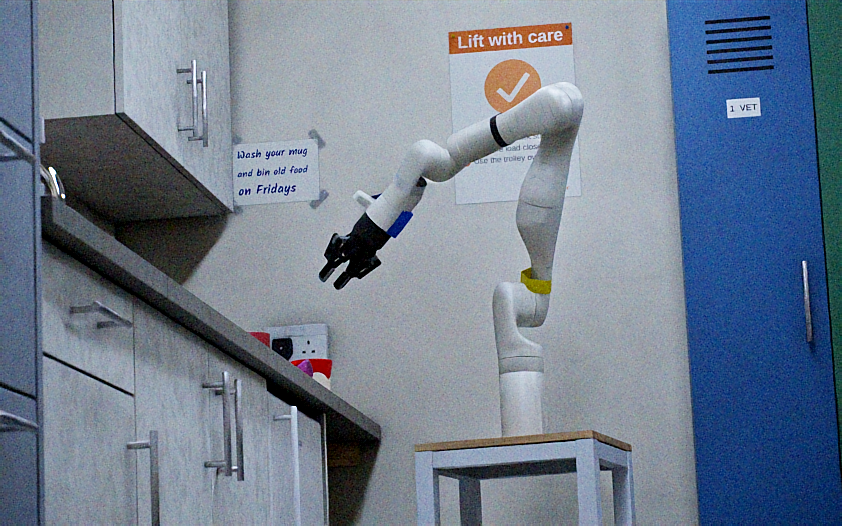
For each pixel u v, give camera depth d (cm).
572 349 539.9
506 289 472.3
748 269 492.1
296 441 432.3
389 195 478.8
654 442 533.6
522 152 549.4
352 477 542.1
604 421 536.0
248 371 413.8
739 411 487.3
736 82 499.3
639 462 533.3
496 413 539.9
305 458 463.5
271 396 433.3
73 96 458.5
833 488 481.9
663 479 531.9
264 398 426.5
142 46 474.8
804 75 497.4
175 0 507.3
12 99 275.5
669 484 531.5
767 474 484.3
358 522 540.1
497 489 536.9
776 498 483.2
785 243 491.9
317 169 555.8
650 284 539.9
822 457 483.3
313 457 472.4
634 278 540.7
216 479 382.5
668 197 542.8
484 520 536.1
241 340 393.1
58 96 458.9
